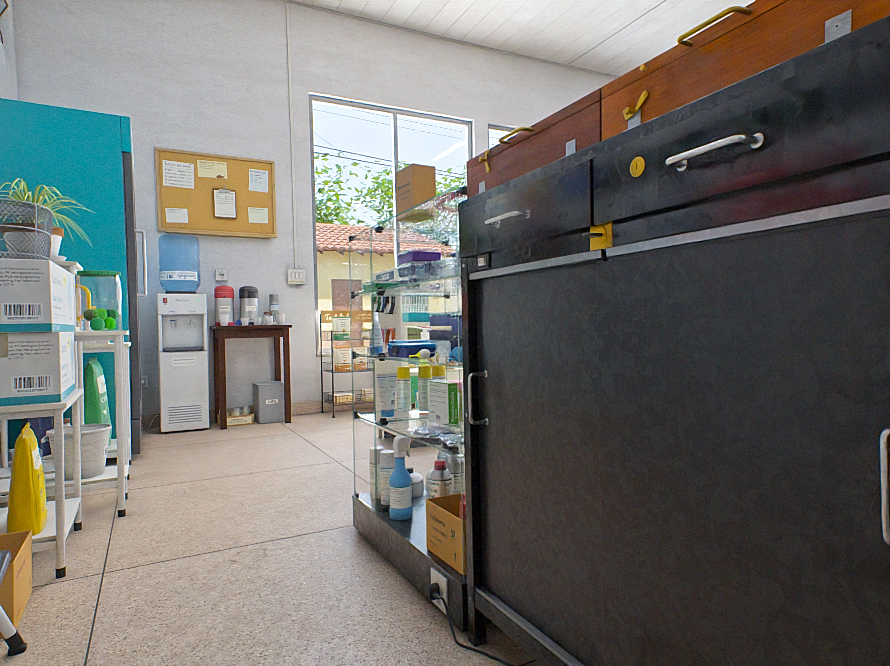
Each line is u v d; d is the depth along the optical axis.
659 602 0.835
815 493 0.637
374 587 1.601
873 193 0.573
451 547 1.429
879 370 0.580
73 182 3.137
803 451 0.646
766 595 0.691
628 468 0.879
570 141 0.983
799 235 0.644
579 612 1.010
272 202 4.766
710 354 0.746
